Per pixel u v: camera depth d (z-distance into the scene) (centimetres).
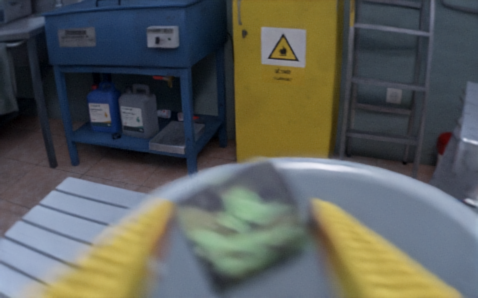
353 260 12.3
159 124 241.7
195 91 257.2
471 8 179.8
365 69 218.5
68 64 204.1
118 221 27.1
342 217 16.5
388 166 231.0
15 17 247.1
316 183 33.8
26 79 298.4
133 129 224.9
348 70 196.1
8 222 187.3
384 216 32.3
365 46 212.7
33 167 237.9
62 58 203.4
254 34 183.0
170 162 240.7
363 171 32.5
